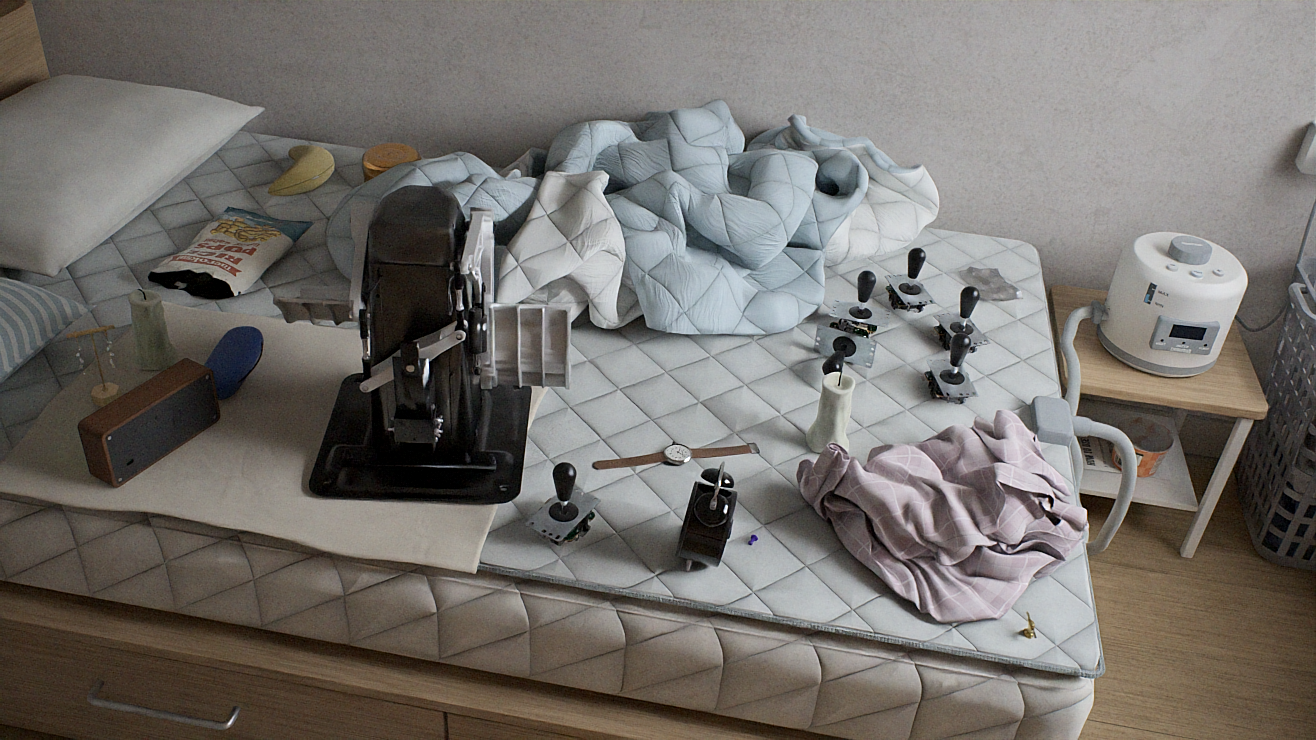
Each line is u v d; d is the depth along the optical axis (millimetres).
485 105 2358
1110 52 2088
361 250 1503
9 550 1590
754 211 1920
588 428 1706
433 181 1925
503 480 1594
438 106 2378
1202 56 2065
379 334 1518
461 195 1863
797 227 1985
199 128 2184
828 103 2231
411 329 1517
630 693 1536
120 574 1577
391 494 1557
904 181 2142
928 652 1440
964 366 1890
